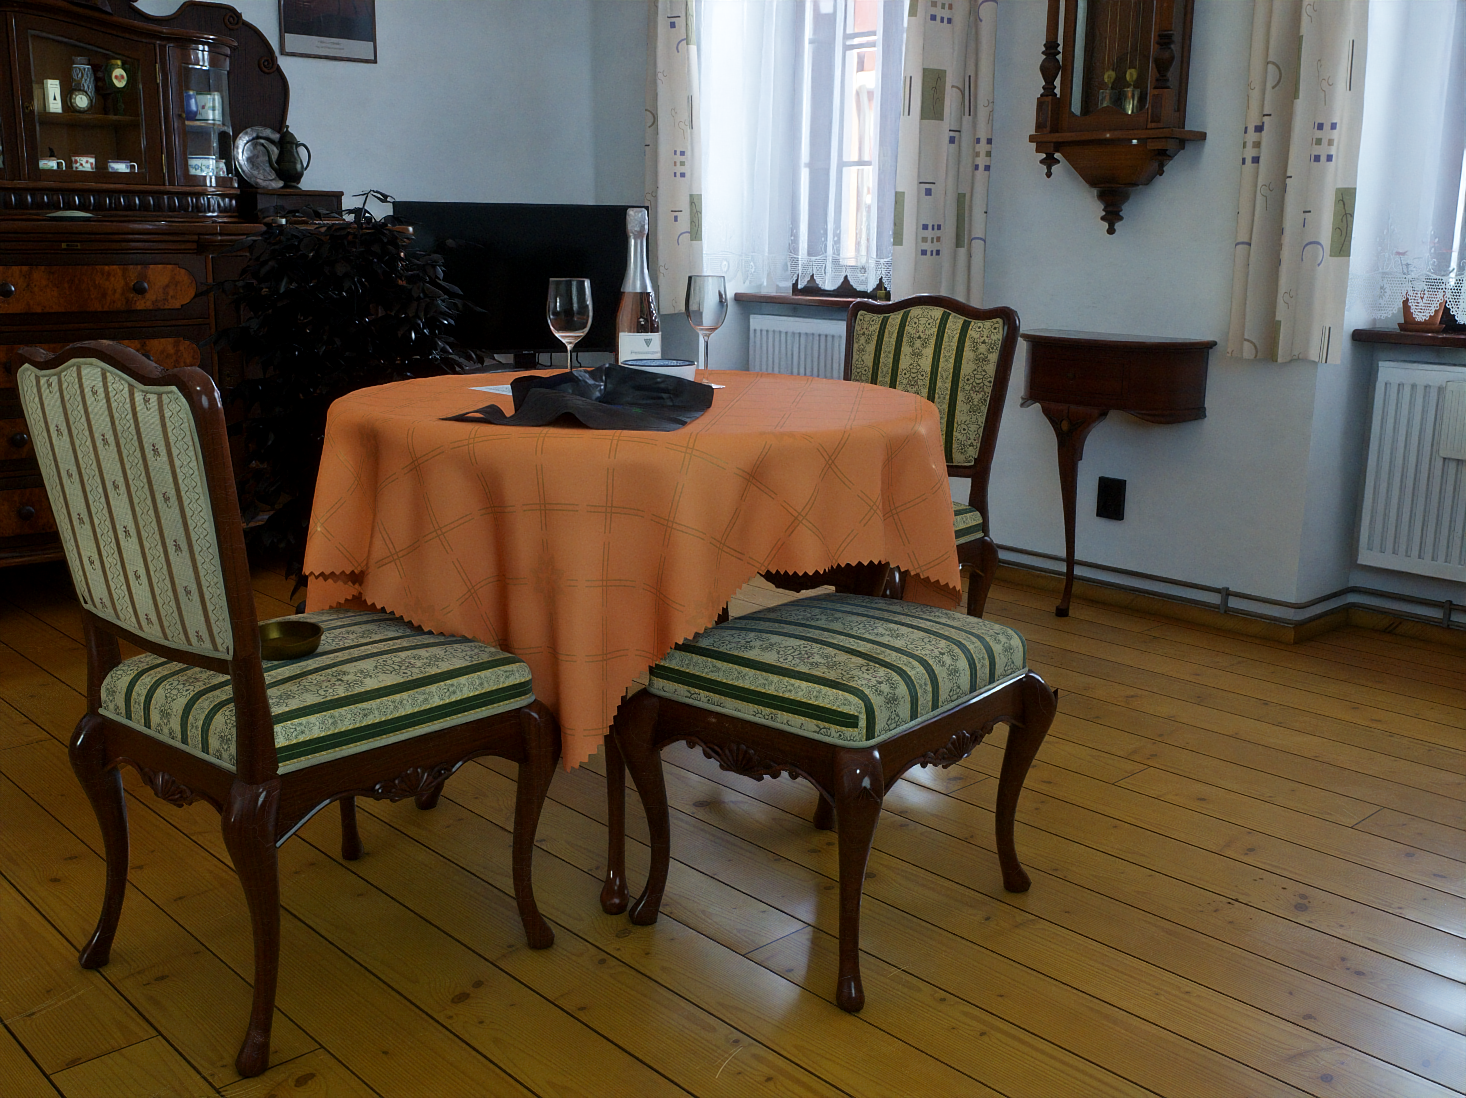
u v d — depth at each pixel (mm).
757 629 2193
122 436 1754
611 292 5153
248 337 3015
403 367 3024
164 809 2661
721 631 2202
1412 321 3690
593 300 5133
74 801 2693
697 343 5398
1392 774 2914
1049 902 2338
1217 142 3802
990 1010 2012
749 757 2048
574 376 2298
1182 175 3886
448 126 5247
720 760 2083
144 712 1939
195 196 4296
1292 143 3444
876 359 3409
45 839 2526
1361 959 2167
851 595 2433
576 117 5620
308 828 2586
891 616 2260
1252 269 3580
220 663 1784
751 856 2495
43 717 3144
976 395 3245
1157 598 4113
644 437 2022
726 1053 1898
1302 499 3767
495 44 5323
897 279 4444
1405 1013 2018
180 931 2204
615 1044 1919
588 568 2022
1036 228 4246
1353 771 2928
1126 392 3849
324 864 2442
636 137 5491
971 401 3250
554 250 5042
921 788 2809
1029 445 4370
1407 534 3771
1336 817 2693
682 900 2328
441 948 2164
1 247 3660
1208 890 2390
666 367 2396
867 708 1942
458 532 2093
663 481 2007
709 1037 1935
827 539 2126
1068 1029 1966
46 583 4302
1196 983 2095
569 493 2008
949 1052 1907
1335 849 2554
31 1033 1924
